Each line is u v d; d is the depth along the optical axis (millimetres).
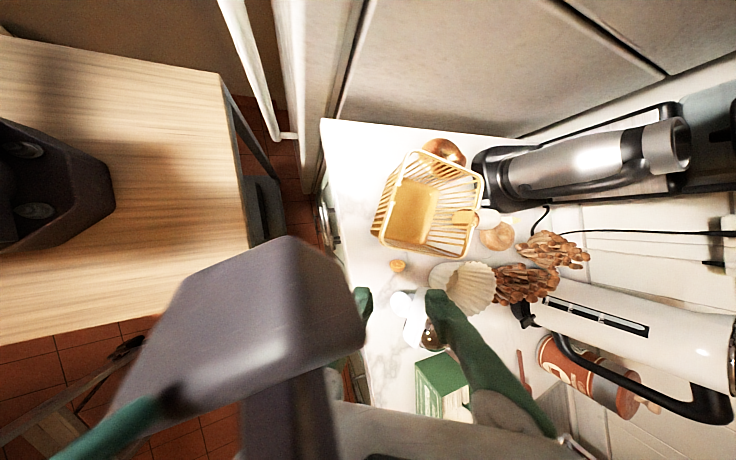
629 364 385
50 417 534
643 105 318
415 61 197
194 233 274
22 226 187
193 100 277
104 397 768
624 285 372
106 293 239
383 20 152
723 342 206
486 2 147
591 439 457
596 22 175
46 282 220
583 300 304
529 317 341
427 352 300
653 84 306
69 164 200
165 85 265
